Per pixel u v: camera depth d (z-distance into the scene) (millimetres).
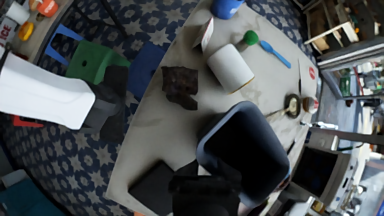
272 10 1191
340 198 306
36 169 864
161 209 299
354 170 312
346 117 1393
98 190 976
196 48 331
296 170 855
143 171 314
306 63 374
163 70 268
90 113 170
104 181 988
